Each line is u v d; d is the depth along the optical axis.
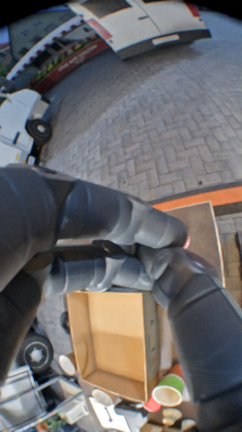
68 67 3.096
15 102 1.493
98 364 0.595
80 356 0.531
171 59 1.204
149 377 0.392
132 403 0.504
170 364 0.450
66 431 2.111
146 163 1.397
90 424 1.392
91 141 1.830
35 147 2.908
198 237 0.439
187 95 1.154
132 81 1.576
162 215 0.057
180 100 1.201
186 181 1.203
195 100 1.112
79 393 1.359
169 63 1.230
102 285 0.065
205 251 0.427
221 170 1.055
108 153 1.650
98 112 1.858
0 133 1.447
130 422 0.498
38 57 2.341
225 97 0.926
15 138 1.718
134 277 0.066
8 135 1.592
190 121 1.164
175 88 1.220
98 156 1.726
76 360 0.562
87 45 2.023
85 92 2.217
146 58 1.469
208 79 0.981
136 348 0.512
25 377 1.276
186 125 1.192
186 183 1.203
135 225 0.053
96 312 0.607
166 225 0.057
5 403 0.854
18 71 1.988
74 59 2.699
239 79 0.750
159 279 0.061
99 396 0.488
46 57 2.558
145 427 0.411
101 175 1.672
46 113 3.138
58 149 2.262
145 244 0.062
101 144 1.724
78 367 0.508
